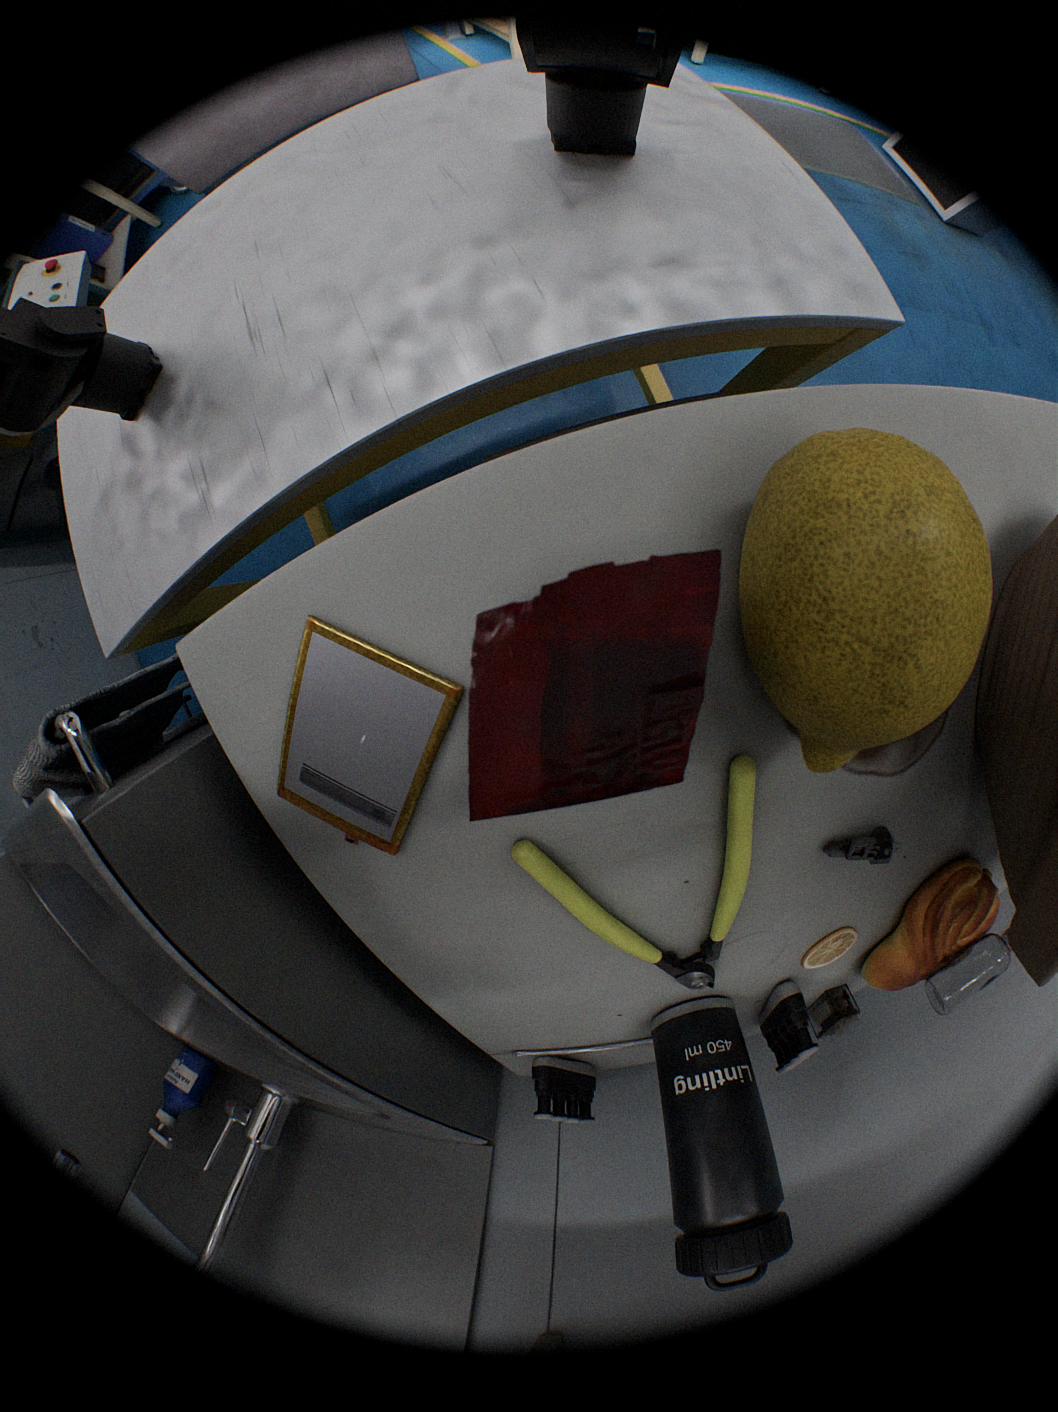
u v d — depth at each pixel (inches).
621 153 3.31
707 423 3.95
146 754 11.15
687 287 5.02
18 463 17.05
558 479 4.39
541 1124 8.80
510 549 4.72
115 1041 7.66
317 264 5.02
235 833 6.51
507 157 3.65
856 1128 3.90
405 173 3.85
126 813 4.24
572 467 4.32
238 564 34.64
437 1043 9.19
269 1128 7.22
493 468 4.39
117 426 6.31
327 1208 4.65
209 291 4.96
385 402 6.44
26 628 21.81
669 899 6.54
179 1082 7.98
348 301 5.51
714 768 5.53
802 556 2.66
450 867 6.56
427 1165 7.24
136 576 8.00
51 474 17.72
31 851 4.68
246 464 6.93
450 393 6.35
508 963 7.56
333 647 5.16
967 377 17.88
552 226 4.66
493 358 6.04
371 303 5.55
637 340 5.87
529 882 6.55
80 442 6.35
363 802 6.03
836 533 2.34
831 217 3.06
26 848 4.80
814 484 2.46
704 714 5.26
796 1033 6.18
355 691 5.36
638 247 4.73
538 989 7.94
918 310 16.32
